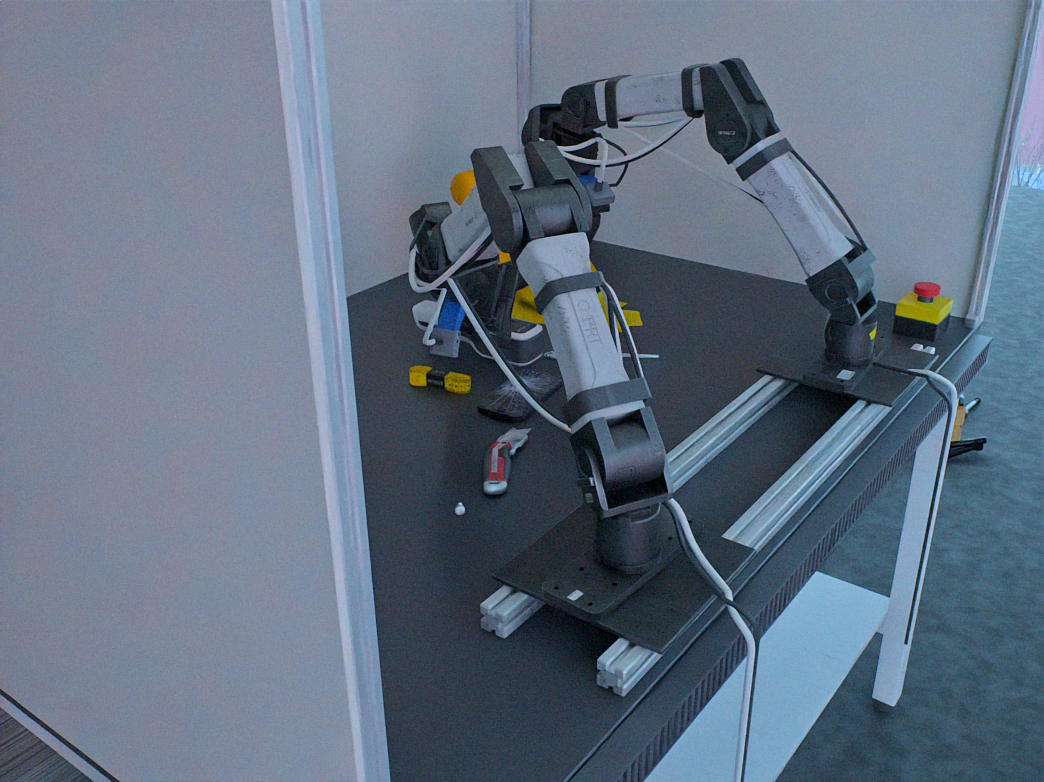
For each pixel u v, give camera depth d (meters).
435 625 1.024
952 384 1.408
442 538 1.160
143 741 0.786
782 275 1.900
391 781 0.846
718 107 1.414
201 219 0.501
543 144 1.110
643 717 0.912
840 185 1.774
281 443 0.529
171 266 0.531
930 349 1.540
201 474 0.589
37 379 0.671
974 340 1.652
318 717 0.609
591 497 1.003
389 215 1.879
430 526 1.182
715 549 1.073
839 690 2.107
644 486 1.037
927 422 1.447
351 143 1.758
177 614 0.672
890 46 1.643
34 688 0.891
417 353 1.619
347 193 1.780
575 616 0.985
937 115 1.638
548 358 1.587
